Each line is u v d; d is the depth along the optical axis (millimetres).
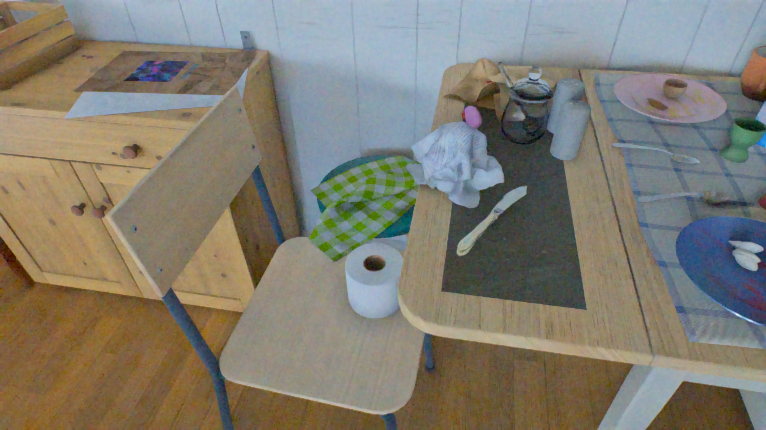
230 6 1211
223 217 1167
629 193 749
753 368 522
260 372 855
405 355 874
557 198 745
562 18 1083
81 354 1413
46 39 1196
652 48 1089
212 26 1256
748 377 530
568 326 569
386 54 1216
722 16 1021
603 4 1049
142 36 1314
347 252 1071
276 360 872
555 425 1224
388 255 927
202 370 1364
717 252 642
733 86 1001
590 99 976
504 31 1125
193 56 1231
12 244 1419
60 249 1399
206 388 1323
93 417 1268
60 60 1234
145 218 675
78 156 1123
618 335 557
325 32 1209
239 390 1316
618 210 721
